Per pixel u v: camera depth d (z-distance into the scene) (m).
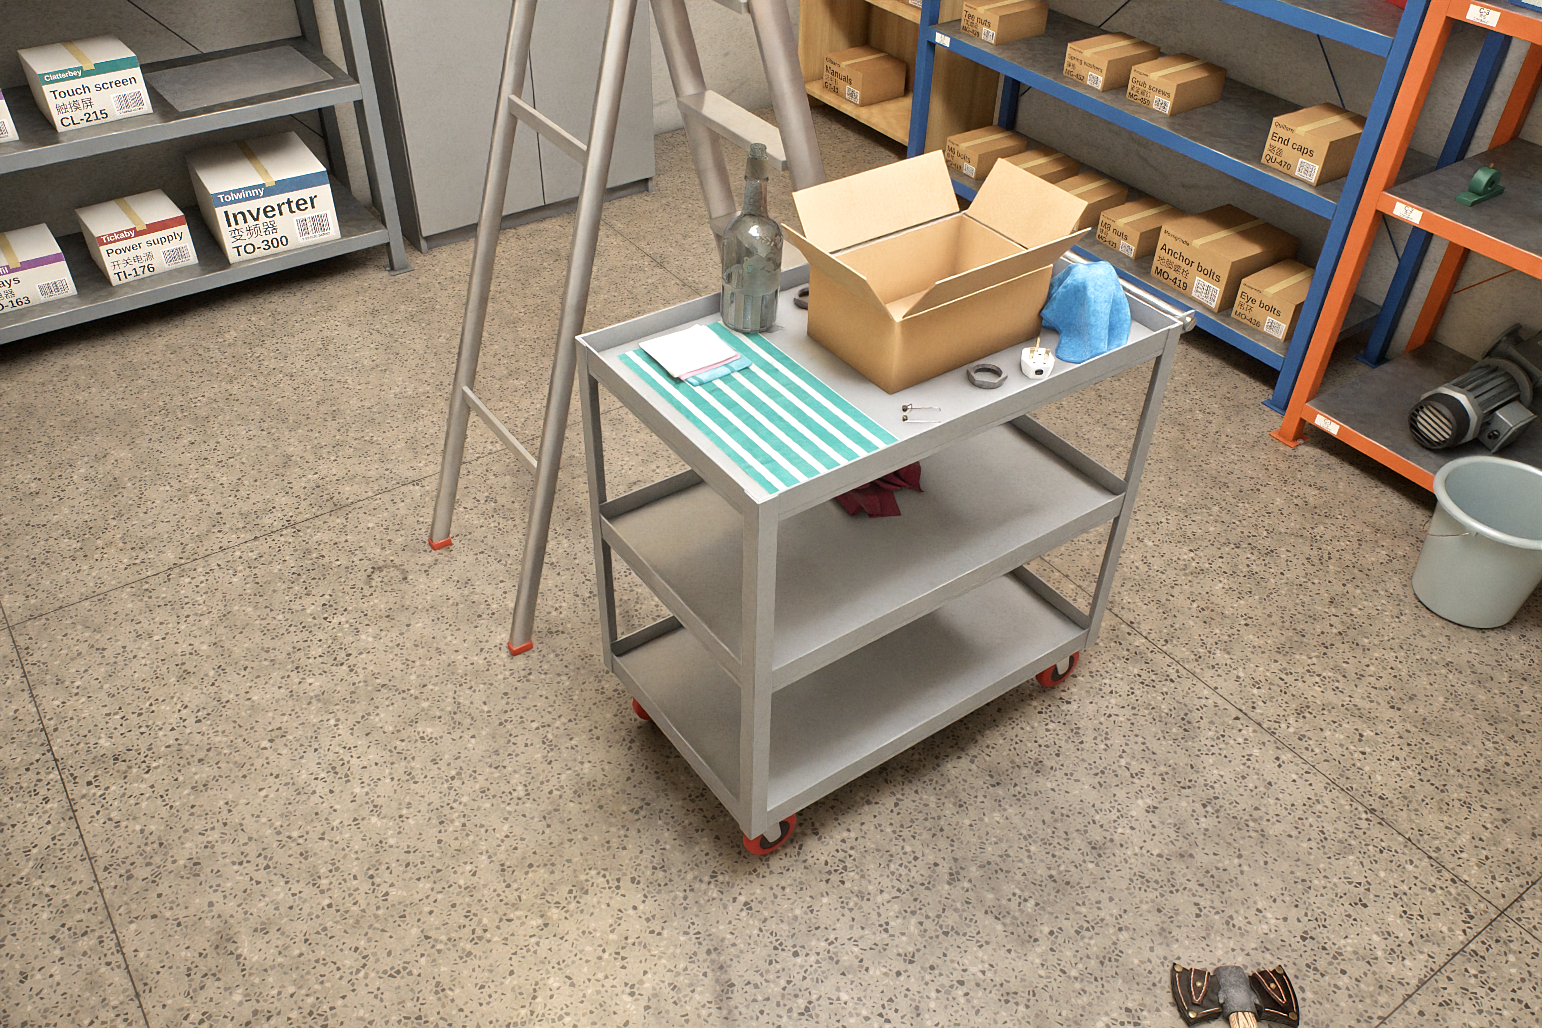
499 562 2.652
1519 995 1.938
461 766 2.230
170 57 3.359
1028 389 1.733
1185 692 2.412
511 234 3.800
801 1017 1.881
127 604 2.526
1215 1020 1.894
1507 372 2.859
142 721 2.292
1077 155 4.001
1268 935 2.008
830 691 2.189
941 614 2.346
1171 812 2.191
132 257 3.218
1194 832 2.159
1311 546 2.759
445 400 3.110
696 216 3.924
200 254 3.367
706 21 4.271
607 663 2.224
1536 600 2.640
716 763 2.060
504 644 2.466
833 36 4.513
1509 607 2.515
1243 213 3.376
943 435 1.673
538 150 3.701
